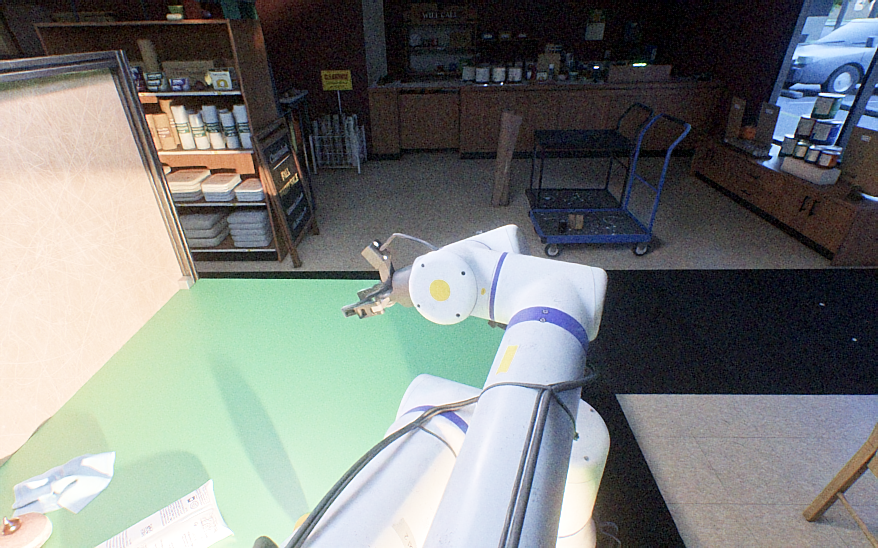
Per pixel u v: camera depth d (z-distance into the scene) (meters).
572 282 0.542
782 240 3.553
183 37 3.057
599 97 5.333
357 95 5.407
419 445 0.584
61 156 1.143
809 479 1.736
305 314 1.487
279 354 1.311
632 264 3.257
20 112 1.034
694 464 1.803
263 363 1.277
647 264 3.253
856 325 2.568
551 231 3.340
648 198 4.420
